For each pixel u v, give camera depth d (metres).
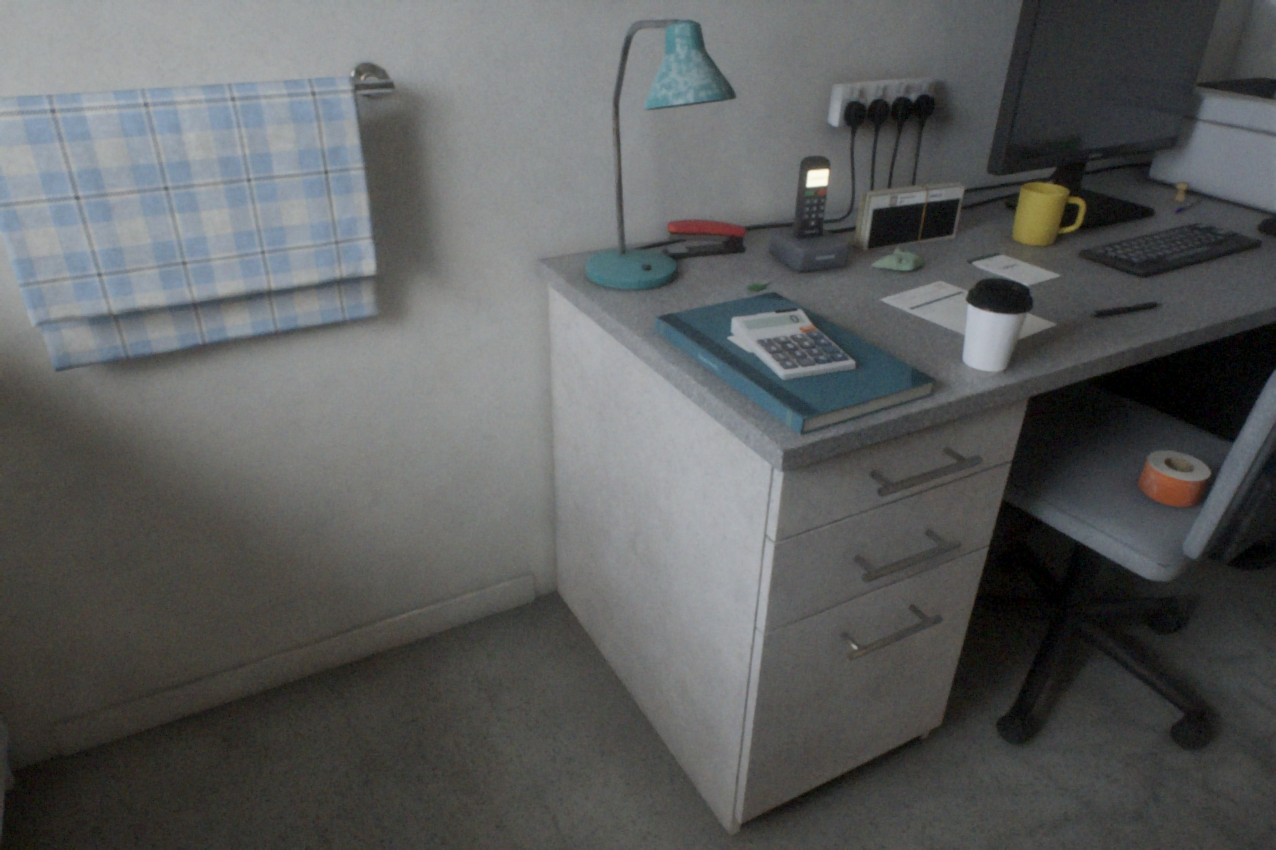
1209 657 1.773
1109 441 1.593
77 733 1.510
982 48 1.803
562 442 1.680
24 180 1.063
